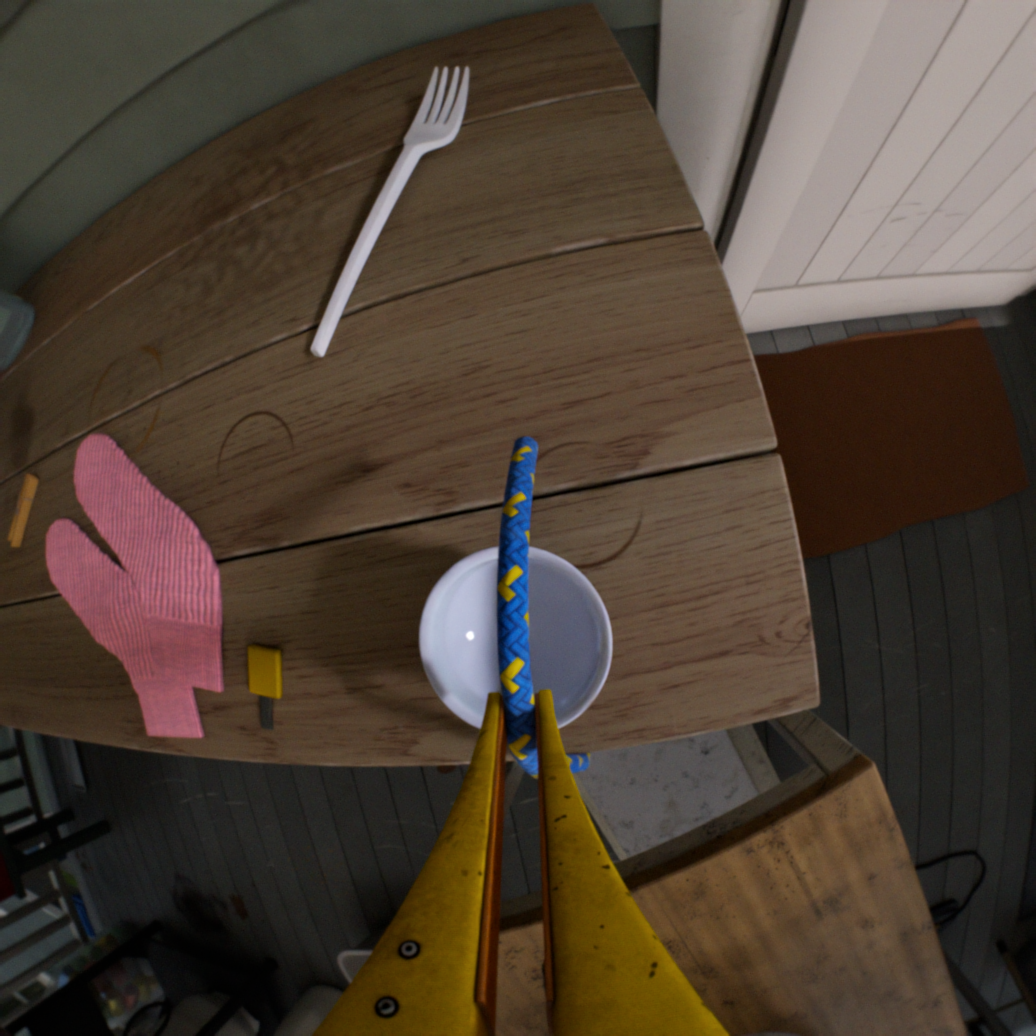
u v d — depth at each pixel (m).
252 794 1.058
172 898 1.092
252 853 1.046
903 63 0.272
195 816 1.090
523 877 0.921
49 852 0.902
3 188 0.251
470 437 0.234
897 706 0.814
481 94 0.257
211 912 1.058
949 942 0.691
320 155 0.275
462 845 0.079
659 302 0.224
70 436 0.300
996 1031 0.360
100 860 1.168
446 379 0.239
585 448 0.224
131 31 0.190
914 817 0.771
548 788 0.095
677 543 0.213
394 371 0.245
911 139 0.372
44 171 0.266
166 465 0.272
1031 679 0.743
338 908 0.988
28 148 0.232
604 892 0.067
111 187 0.320
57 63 0.182
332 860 1.003
